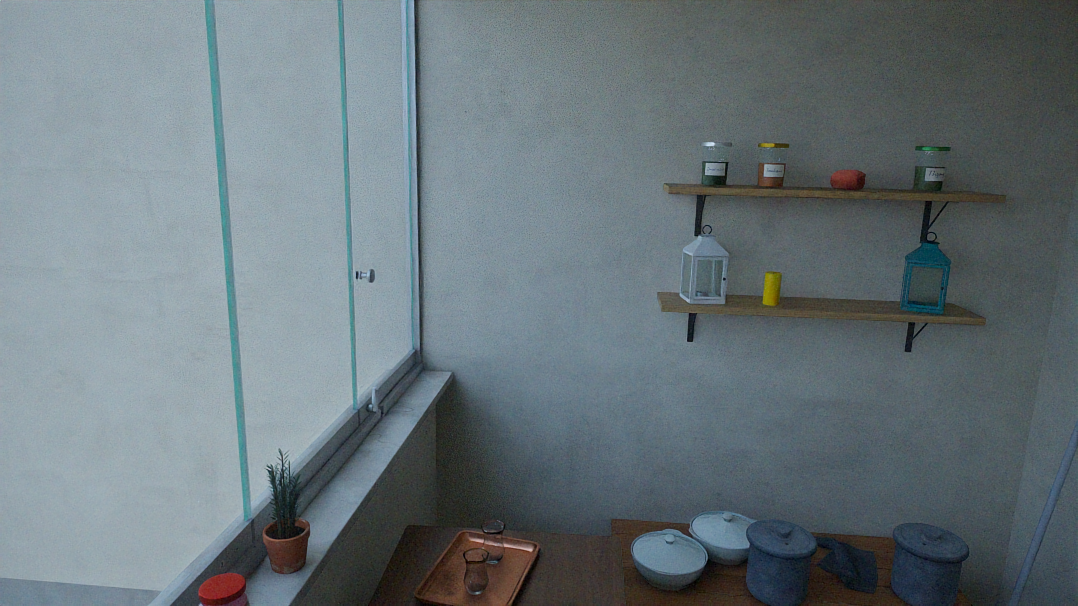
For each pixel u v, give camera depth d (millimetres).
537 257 2374
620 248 2340
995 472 2378
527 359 2455
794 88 2182
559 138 2283
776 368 2375
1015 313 2261
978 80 2126
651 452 2483
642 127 2251
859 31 2129
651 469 2497
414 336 2454
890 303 2247
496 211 2354
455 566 1778
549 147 2293
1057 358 2211
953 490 2406
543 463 2533
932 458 2389
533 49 2232
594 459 2510
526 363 2458
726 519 2279
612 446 2493
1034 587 2278
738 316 2350
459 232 2382
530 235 2360
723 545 2206
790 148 2221
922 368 2328
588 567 1789
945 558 1981
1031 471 2318
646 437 2473
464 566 1779
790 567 2000
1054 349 2227
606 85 2234
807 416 2400
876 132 2186
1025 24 2082
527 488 2560
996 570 2452
